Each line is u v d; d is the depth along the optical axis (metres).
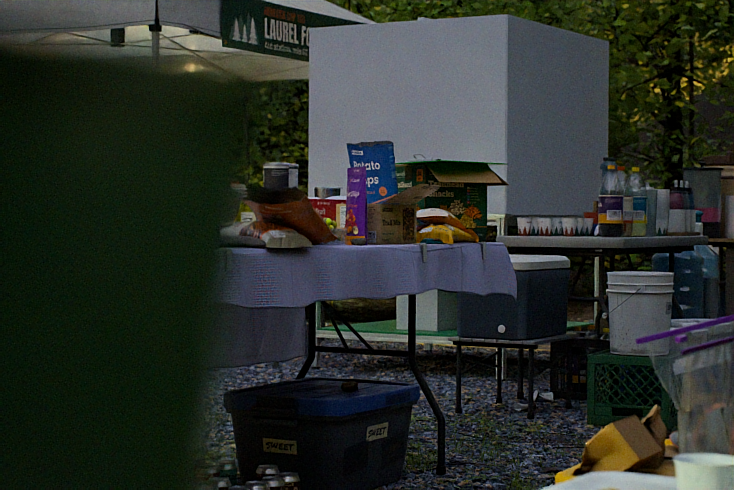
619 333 6.031
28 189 0.254
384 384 4.785
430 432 5.784
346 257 4.126
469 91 7.674
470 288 4.769
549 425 5.998
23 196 0.253
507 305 6.212
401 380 7.622
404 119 7.873
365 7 18.378
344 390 4.567
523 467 4.984
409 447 5.413
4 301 0.251
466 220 4.984
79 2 8.526
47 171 0.258
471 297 6.296
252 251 3.741
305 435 4.359
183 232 0.295
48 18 8.642
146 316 0.287
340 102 8.075
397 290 4.359
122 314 0.280
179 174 0.292
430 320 8.028
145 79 0.279
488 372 8.100
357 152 4.720
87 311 0.271
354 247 4.175
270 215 3.911
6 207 0.250
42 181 0.257
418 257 4.476
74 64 0.261
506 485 4.494
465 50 7.683
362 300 11.640
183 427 0.302
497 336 6.241
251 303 3.742
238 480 4.728
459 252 4.721
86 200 0.268
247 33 8.967
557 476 2.959
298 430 4.368
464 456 5.239
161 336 0.292
